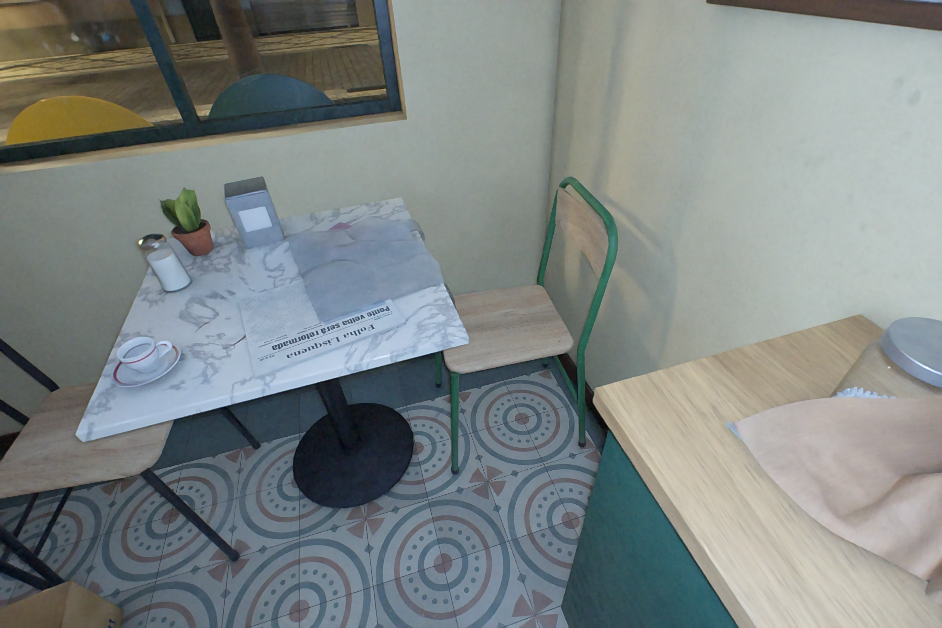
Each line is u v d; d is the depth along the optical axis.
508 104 1.363
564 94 1.328
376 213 1.302
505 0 1.188
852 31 0.569
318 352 0.844
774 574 0.381
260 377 0.808
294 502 1.400
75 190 1.165
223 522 1.358
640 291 1.173
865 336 0.601
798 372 0.556
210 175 1.241
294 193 1.340
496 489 1.407
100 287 1.341
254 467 1.503
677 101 0.894
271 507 1.390
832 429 0.447
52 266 1.263
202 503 1.409
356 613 1.155
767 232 0.761
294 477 1.452
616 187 1.174
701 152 0.864
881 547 0.372
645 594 0.587
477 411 1.648
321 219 1.287
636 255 1.155
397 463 1.470
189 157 1.198
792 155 0.686
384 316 0.920
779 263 0.751
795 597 0.367
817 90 0.628
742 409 0.516
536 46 1.283
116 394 0.790
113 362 0.855
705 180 0.870
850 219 0.624
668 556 0.505
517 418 1.617
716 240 0.877
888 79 0.543
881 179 0.576
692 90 0.850
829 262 0.667
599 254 1.094
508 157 1.472
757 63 0.708
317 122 1.319
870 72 0.560
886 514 0.381
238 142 1.211
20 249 1.212
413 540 1.295
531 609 1.146
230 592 1.205
